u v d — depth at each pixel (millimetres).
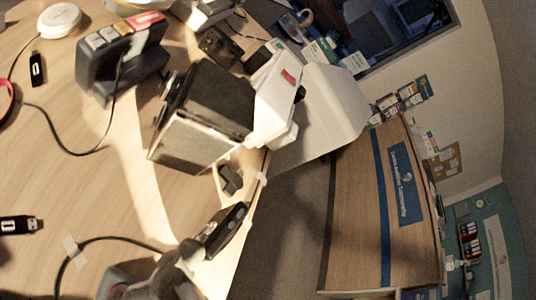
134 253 189
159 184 245
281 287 1310
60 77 167
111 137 214
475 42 1128
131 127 239
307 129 897
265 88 321
